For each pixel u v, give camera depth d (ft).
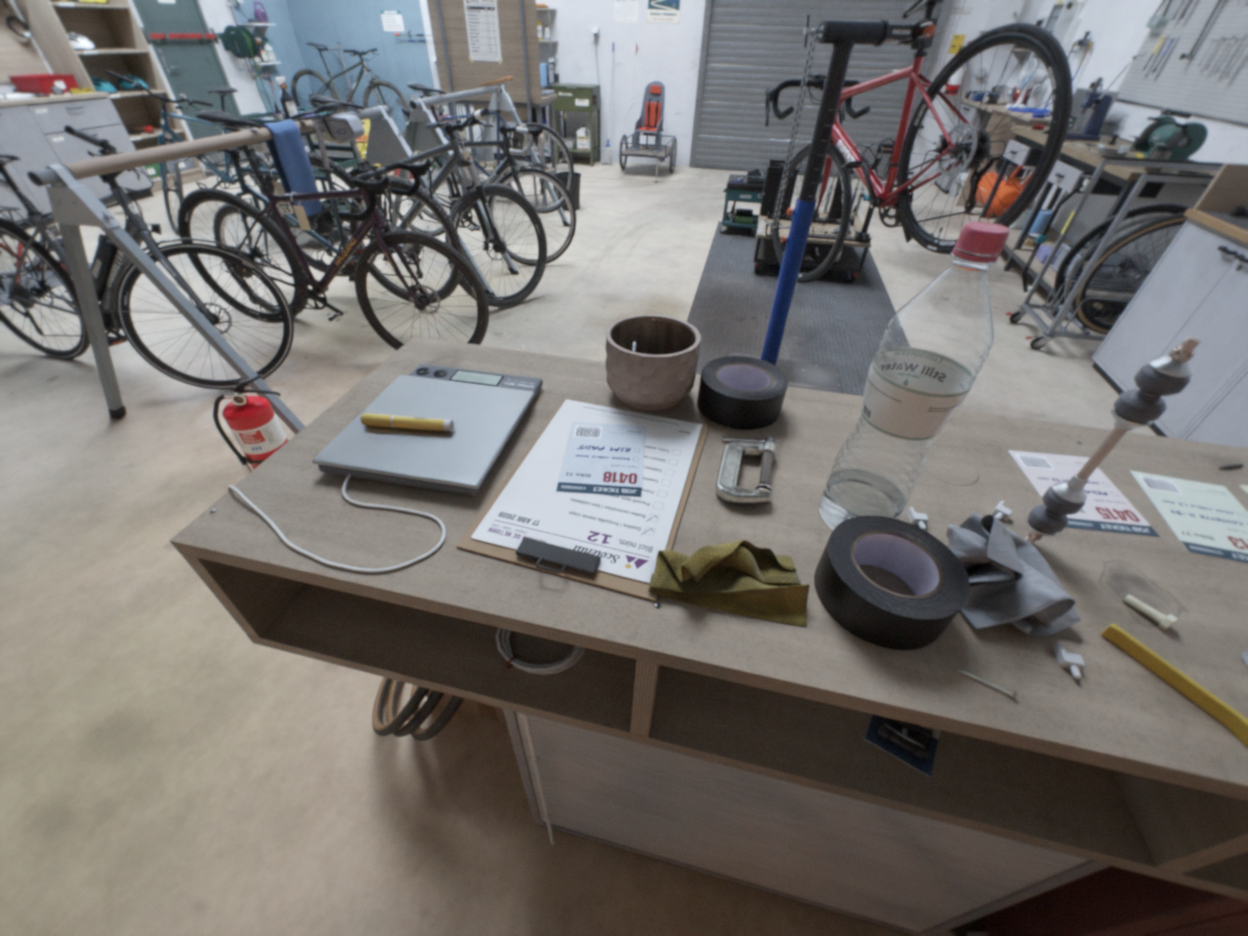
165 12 19.123
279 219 8.327
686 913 3.641
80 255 6.162
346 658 2.187
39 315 10.747
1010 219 5.557
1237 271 7.215
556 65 22.614
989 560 1.589
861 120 21.157
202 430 7.831
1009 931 3.047
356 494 2.060
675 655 1.553
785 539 1.916
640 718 1.877
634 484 2.106
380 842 3.926
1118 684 1.507
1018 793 1.840
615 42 21.629
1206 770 1.333
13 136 14.327
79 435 7.685
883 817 2.442
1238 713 1.394
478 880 3.761
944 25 19.055
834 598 1.628
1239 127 9.809
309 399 8.526
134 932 3.515
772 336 8.519
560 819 3.719
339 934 3.525
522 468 2.173
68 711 4.627
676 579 1.714
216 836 3.937
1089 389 9.204
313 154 9.930
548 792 3.392
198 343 9.936
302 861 3.829
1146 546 1.921
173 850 3.866
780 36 20.166
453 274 9.302
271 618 2.301
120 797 4.123
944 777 1.876
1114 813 1.798
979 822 1.771
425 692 3.540
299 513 1.974
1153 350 8.399
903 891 3.005
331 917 3.592
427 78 24.087
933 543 1.690
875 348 10.240
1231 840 1.481
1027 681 1.509
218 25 20.897
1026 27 5.136
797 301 11.979
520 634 2.288
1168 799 1.679
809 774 1.876
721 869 3.569
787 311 8.242
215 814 4.046
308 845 3.904
